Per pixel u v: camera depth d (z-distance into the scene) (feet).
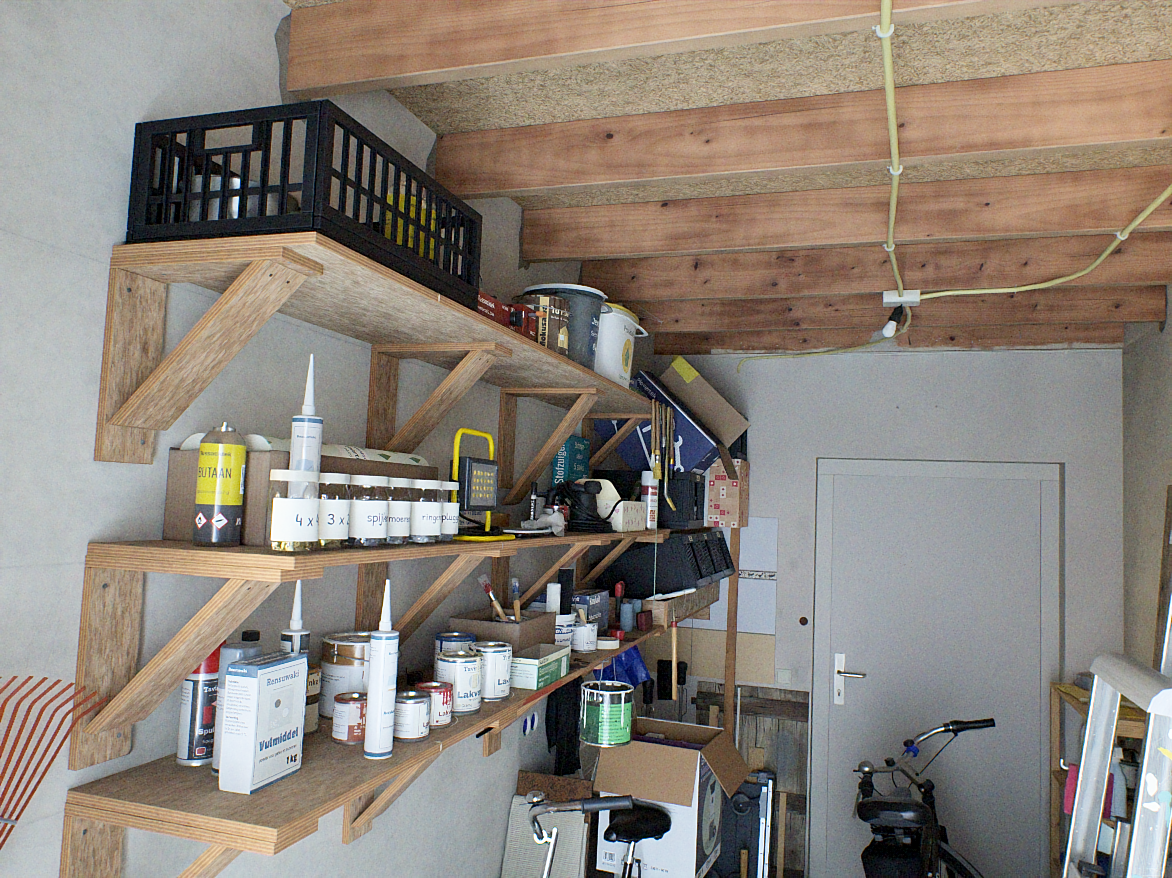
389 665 4.973
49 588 4.136
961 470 14.038
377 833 6.921
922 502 14.244
